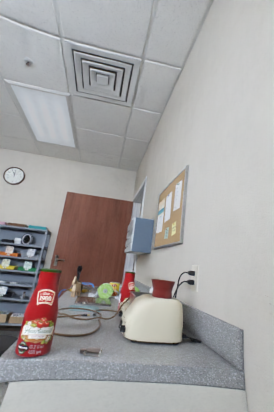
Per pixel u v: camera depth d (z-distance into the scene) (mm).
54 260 3429
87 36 1772
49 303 615
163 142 2245
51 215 3723
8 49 1983
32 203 3716
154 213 2101
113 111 2588
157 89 2204
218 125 1077
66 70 2116
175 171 1652
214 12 1425
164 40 1732
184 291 1141
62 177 3899
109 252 3591
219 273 853
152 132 2898
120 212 3771
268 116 727
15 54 2016
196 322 926
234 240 793
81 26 1709
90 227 3630
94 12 1613
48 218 3704
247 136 824
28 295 3397
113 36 1747
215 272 881
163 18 1592
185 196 1329
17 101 2596
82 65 2028
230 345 693
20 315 3166
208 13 1538
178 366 620
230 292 768
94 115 2697
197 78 1520
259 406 597
